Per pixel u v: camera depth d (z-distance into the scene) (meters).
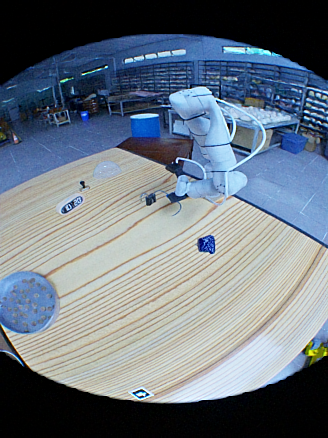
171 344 0.498
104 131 4.519
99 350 0.471
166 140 2.710
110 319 0.569
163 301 0.627
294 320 0.517
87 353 0.456
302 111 4.432
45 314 0.559
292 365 0.802
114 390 0.338
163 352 0.475
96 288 0.664
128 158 1.425
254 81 4.735
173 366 0.430
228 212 0.953
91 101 6.350
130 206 1.003
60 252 0.788
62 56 6.574
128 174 1.242
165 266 0.738
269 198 2.265
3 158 3.969
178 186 0.681
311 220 1.958
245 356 0.438
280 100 4.921
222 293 0.640
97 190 1.121
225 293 0.639
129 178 1.204
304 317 0.518
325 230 1.829
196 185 0.669
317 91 3.349
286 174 2.722
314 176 2.724
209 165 0.892
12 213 0.998
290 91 4.343
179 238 0.840
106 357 0.451
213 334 0.520
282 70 3.784
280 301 0.589
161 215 0.948
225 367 0.412
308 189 2.426
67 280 0.684
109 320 0.566
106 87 10.675
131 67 7.285
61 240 0.840
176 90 7.187
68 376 0.363
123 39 4.864
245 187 2.435
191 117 0.498
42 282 0.667
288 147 3.380
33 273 0.647
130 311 0.596
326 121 4.270
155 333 0.532
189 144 2.571
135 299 0.633
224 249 0.788
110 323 0.557
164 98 7.874
